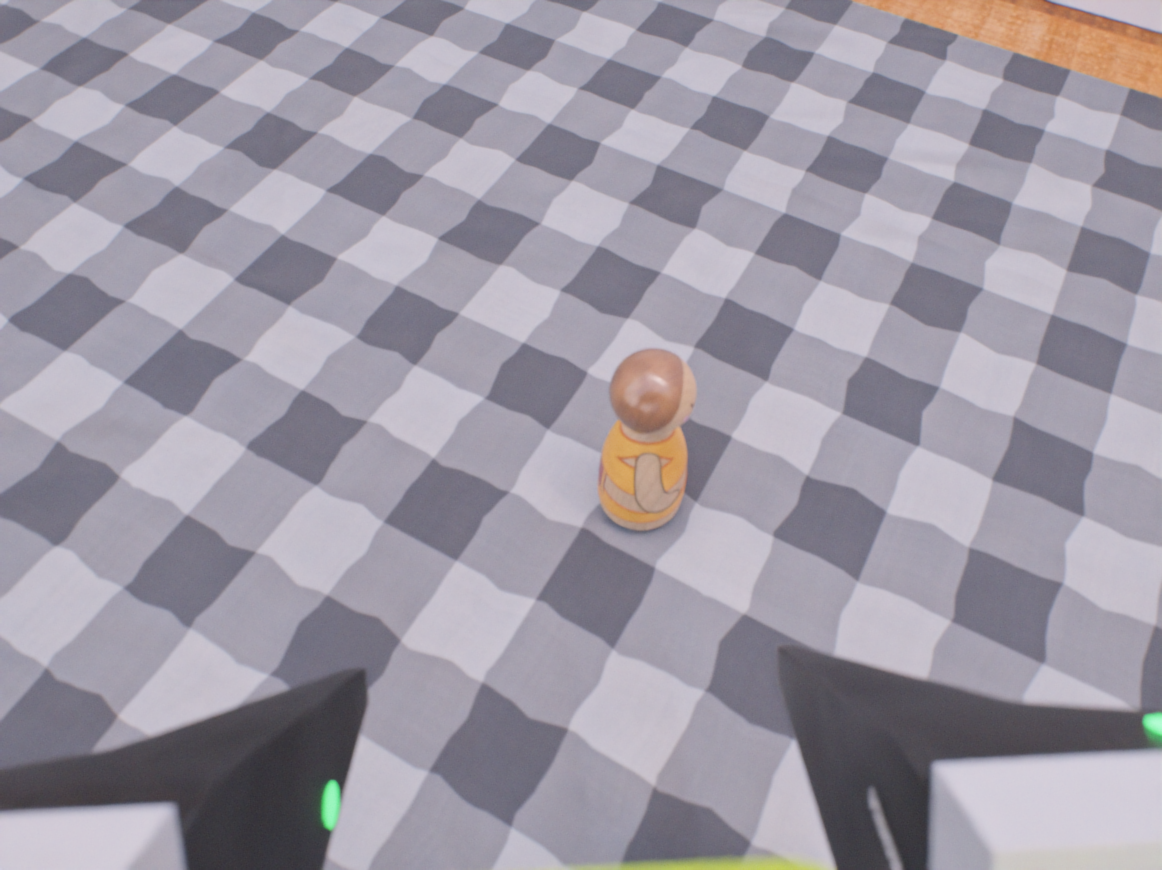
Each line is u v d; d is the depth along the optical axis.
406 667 0.220
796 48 0.370
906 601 0.233
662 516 0.234
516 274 0.295
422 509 0.245
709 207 0.315
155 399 0.263
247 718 0.106
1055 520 0.247
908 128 0.342
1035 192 0.323
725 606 0.231
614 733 0.212
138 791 0.081
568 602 0.231
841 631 0.228
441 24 0.374
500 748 0.210
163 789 0.081
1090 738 0.082
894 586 0.235
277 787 0.097
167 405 0.262
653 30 0.375
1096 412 0.269
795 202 0.317
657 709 0.216
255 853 0.090
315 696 0.117
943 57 0.369
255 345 0.276
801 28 0.378
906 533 0.244
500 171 0.323
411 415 0.262
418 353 0.275
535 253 0.301
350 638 0.224
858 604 0.232
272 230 0.304
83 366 0.270
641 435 0.212
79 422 0.258
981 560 0.240
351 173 0.321
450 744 0.210
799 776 0.208
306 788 0.107
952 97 0.354
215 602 0.228
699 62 0.363
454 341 0.278
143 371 0.269
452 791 0.204
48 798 0.081
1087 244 0.309
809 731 0.118
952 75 0.362
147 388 0.266
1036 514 0.248
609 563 0.237
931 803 0.075
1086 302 0.293
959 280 0.298
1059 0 0.393
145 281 0.289
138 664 0.219
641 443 0.213
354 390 0.267
